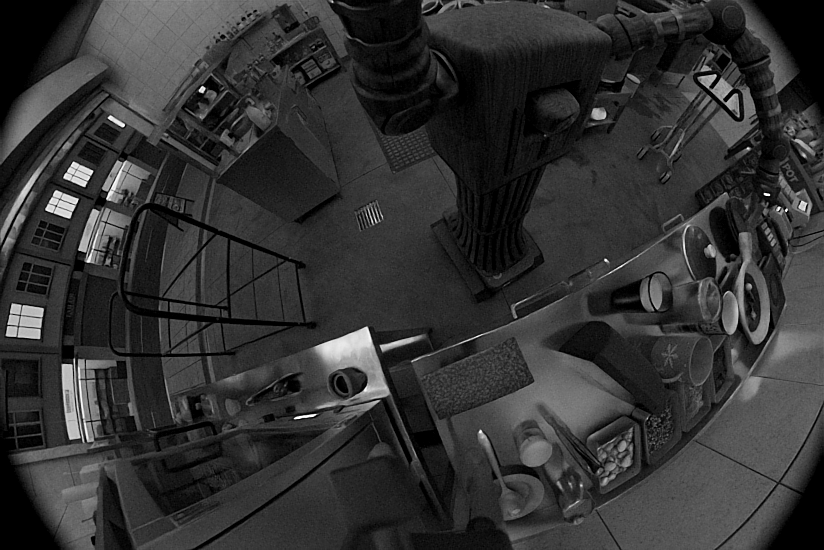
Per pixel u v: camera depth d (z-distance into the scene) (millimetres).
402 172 1548
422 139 1563
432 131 438
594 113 1050
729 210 197
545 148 366
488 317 1229
